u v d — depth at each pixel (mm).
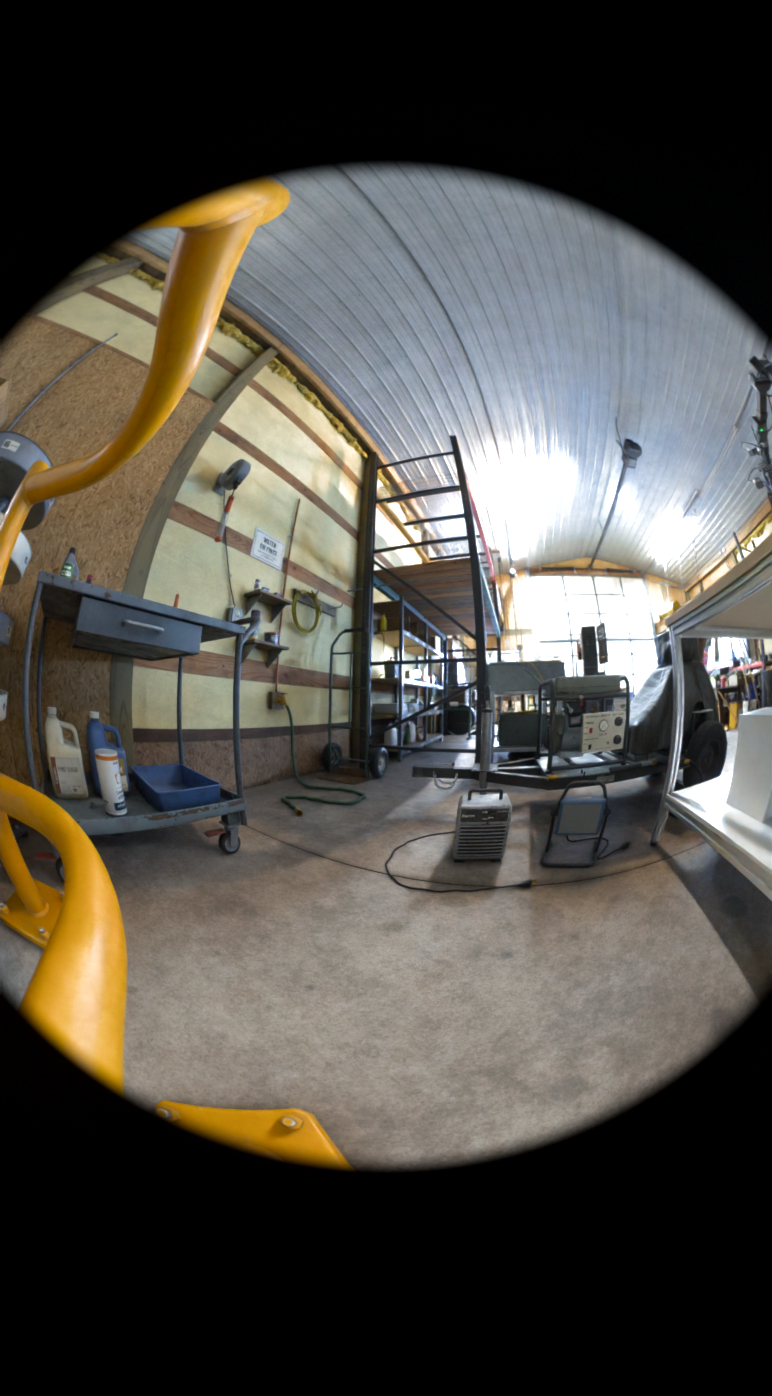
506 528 5449
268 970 296
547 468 3849
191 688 1433
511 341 1290
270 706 2021
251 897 598
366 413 2805
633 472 3042
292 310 800
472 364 1862
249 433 1589
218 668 1628
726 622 449
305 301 707
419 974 339
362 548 3273
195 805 782
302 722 2368
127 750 888
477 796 1056
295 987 260
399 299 829
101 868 128
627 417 1814
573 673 7348
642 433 1914
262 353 1201
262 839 1041
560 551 7127
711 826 235
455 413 2851
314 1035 117
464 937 470
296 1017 161
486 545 4110
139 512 868
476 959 367
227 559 1642
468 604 3795
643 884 382
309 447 2336
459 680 6143
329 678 2516
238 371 1167
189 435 982
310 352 1557
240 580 1784
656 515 3742
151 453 792
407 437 3358
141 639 614
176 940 266
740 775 222
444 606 3932
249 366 1132
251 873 744
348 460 3059
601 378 1314
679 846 434
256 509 1846
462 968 342
